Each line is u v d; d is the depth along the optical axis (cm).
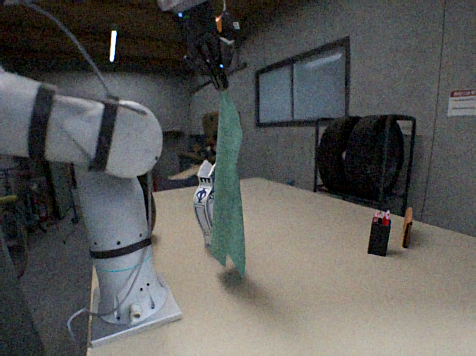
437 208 134.7
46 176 375.6
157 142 36.9
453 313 43.2
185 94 485.0
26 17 222.3
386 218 66.3
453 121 120.7
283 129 253.8
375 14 147.0
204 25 37.7
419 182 142.6
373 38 152.0
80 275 191.6
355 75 170.2
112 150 31.3
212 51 42.2
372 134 119.8
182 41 340.0
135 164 34.4
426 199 140.0
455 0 108.4
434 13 118.0
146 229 46.4
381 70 152.1
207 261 70.9
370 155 121.0
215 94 381.2
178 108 483.5
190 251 77.2
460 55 111.9
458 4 107.7
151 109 454.3
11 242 179.5
